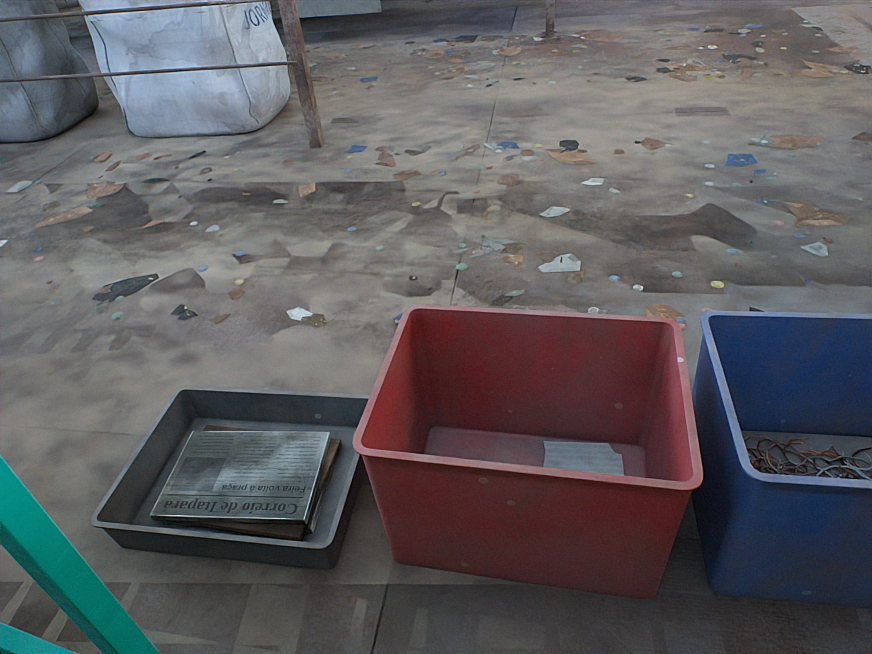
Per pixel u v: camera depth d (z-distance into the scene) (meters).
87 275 1.870
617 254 1.691
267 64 2.306
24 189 2.452
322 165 2.354
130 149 2.694
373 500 1.132
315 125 2.435
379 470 0.859
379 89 3.021
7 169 2.638
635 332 1.010
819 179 1.918
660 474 0.977
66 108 2.930
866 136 2.121
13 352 1.595
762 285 1.524
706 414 0.968
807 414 1.079
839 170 1.952
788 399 1.066
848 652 0.856
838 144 2.098
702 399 0.995
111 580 1.051
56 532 0.528
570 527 0.853
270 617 0.975
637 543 0.845
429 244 1.823
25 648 0.831
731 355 1.030
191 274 1.816
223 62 2.504
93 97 3.103
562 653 0.892
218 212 2.122
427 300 1.604
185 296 1.727
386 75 3.194
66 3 5.922
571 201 1.950
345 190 2.163
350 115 2.765
